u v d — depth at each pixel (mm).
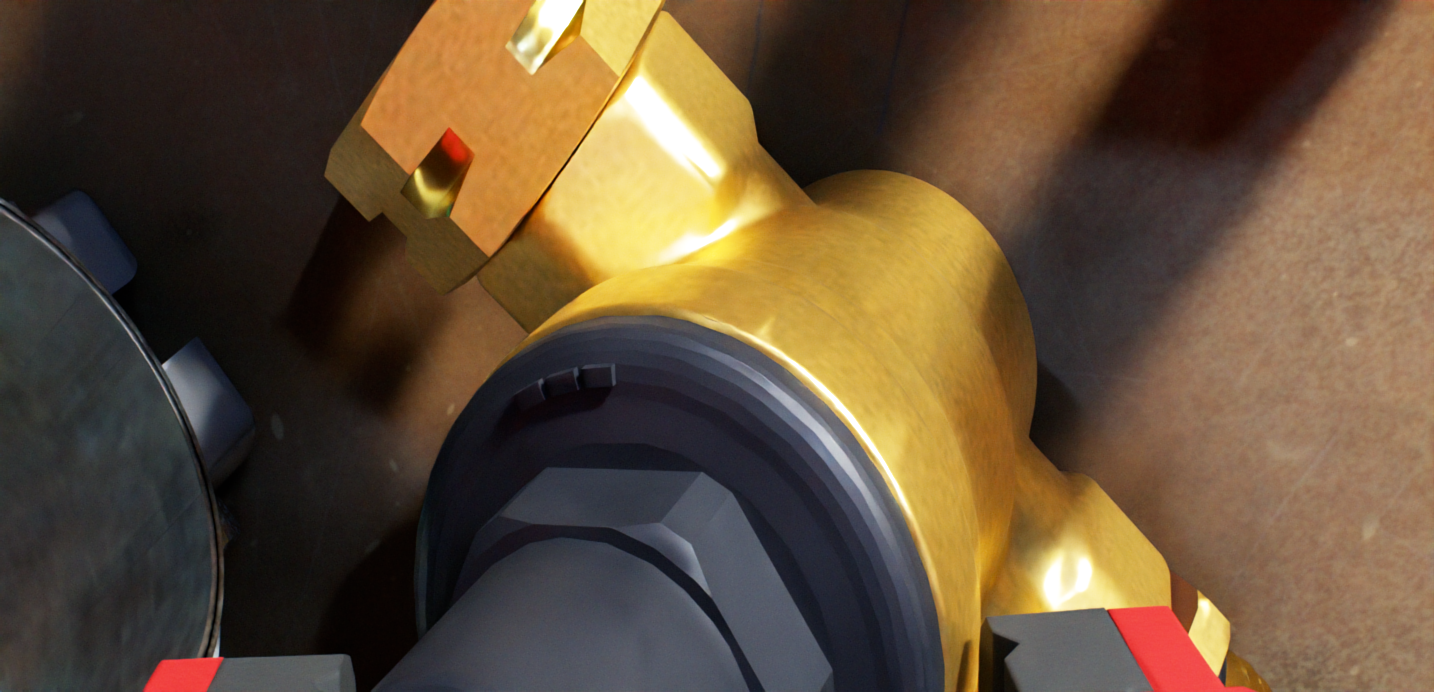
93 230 219
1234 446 196
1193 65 185
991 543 164
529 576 127
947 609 138
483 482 145
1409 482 192
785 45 196
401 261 216
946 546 140
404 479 225
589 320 142
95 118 221
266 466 230
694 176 165
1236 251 190
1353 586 197
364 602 232
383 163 162
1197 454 197
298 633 236
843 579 134
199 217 222
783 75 197
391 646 233
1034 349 189
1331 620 199
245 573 235
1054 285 196
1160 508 200
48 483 214
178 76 217
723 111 172
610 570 127
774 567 136
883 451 137
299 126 214
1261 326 191
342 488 228
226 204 220
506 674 115
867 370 142
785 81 197
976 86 192
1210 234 190
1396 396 190
